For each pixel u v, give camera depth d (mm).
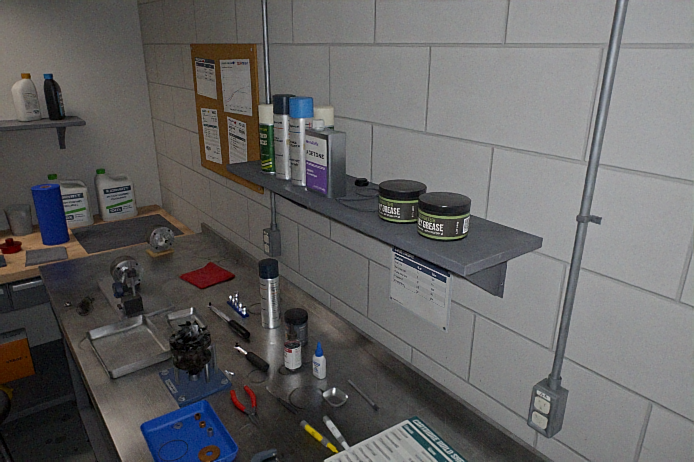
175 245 2404
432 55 1161
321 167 1258
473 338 1237
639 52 814
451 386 1336
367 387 1413
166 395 1372
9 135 2552
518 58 988
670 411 889
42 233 2426
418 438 1229
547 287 1040
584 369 1009
